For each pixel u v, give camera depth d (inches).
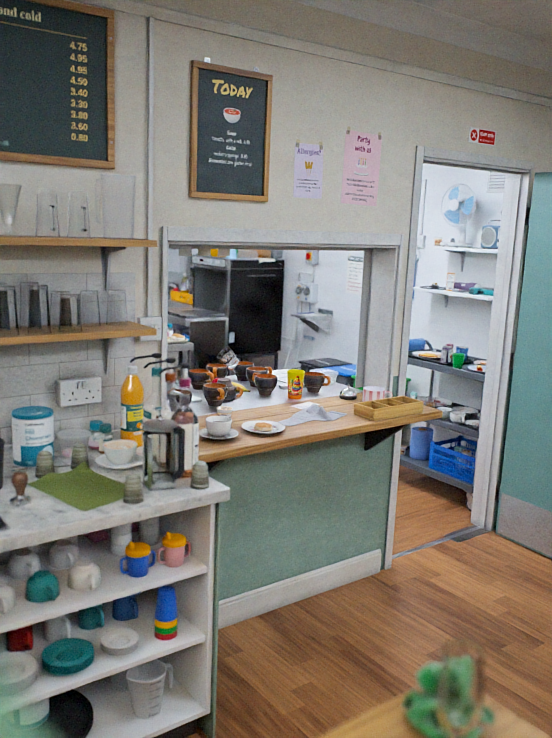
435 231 202.16
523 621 127.52
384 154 124.39
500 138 141.87
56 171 91.59
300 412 122.35
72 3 88.16
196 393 132.90
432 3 117.73
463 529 165.36
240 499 119.41
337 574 136.05
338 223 121.07
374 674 110.64
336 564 135.78
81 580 83.23
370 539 140.74
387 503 141.79
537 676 111.89
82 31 89.85
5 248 89.60
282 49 108.25
